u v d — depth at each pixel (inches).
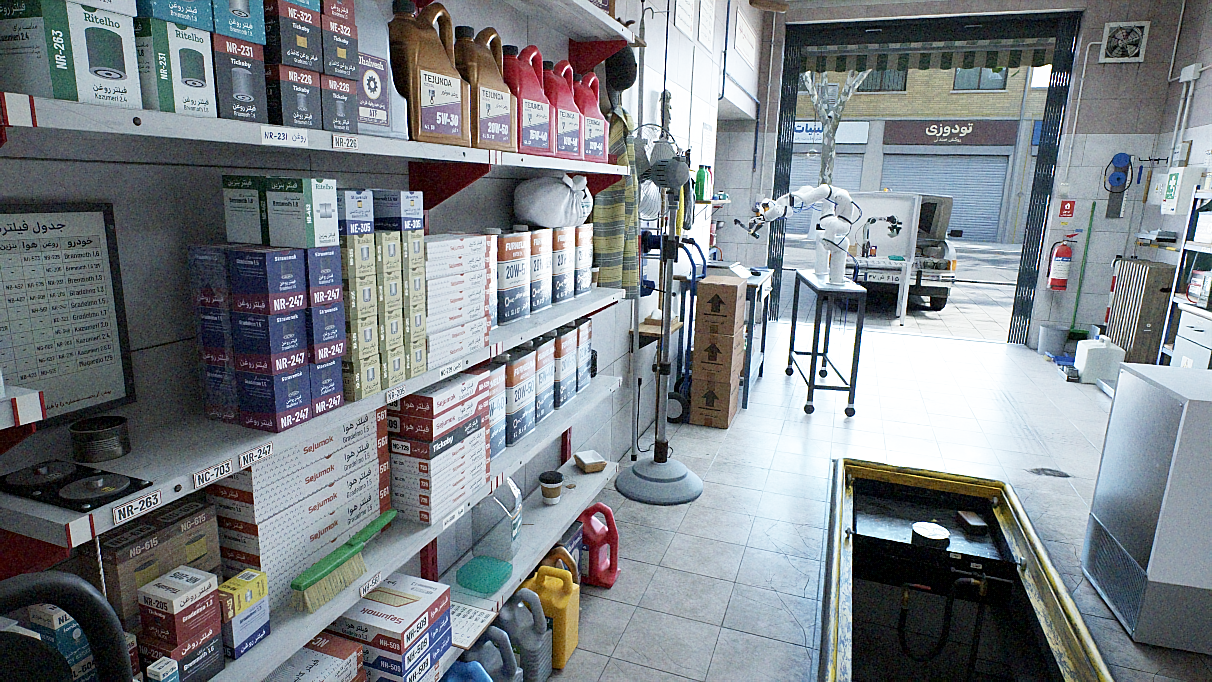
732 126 282.37
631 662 82.94
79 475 35.18
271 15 38.99
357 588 50.85
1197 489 83.35
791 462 145.55
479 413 66.32
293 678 49.09
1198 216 194.52
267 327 40.83
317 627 47.14
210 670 41.00
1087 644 86.75
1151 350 206.90
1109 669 81.85
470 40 64.52
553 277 88.56
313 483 50.22
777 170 286.70
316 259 43.47
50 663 16.82
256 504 45.40
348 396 48.79
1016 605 130.62
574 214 86.43
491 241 71.55
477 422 66.11
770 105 277.65
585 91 89.68
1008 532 124.14
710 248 253.89
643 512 121.19
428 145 53.66
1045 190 255.86
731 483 134.23
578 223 89.02
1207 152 201.25
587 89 90.64
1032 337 261.65
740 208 287.61
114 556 38.82
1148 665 85.23
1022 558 111.52
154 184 42.39
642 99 128.65
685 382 166.19
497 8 78.86
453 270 59.14
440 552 79.07
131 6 31.09
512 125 70.10
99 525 32.14
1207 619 85.91
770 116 278.46
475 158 60.45
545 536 87.75
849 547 117.17
